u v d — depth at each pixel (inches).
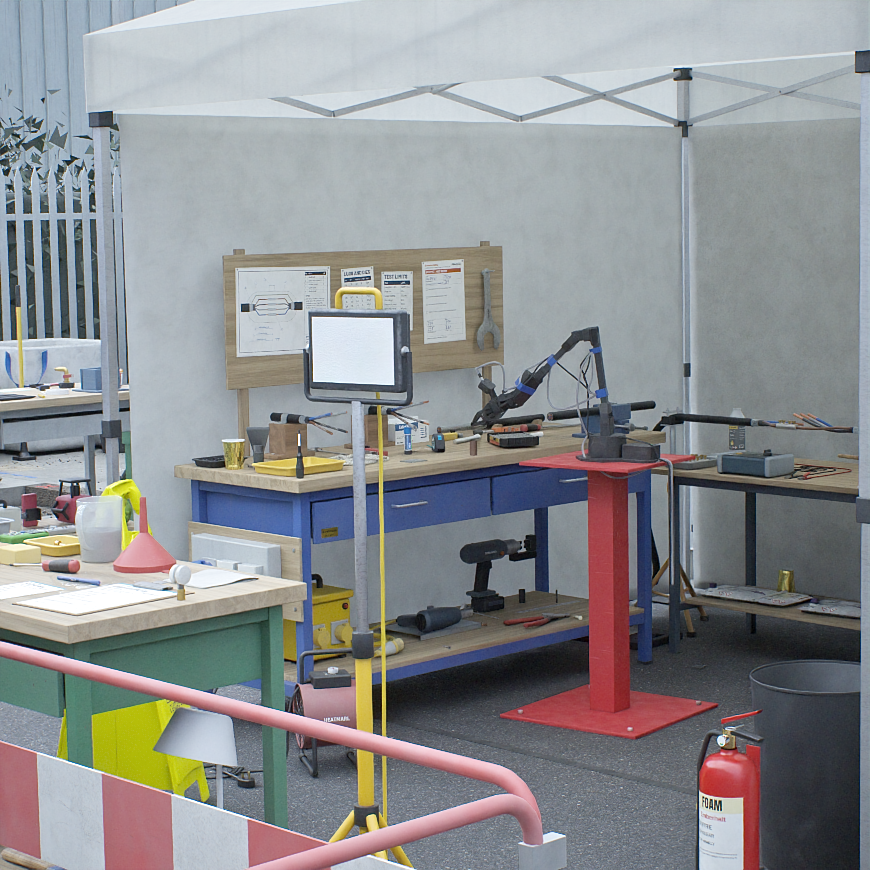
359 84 232.12
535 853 101.07
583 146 332.51
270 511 267.84
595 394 276.22
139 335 275.03
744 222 342.29
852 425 330.42
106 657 176.30
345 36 232.98
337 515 265.18
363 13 230.49
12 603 179.41
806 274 334.28
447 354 309.67
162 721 233.25
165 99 257.47
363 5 230.36
